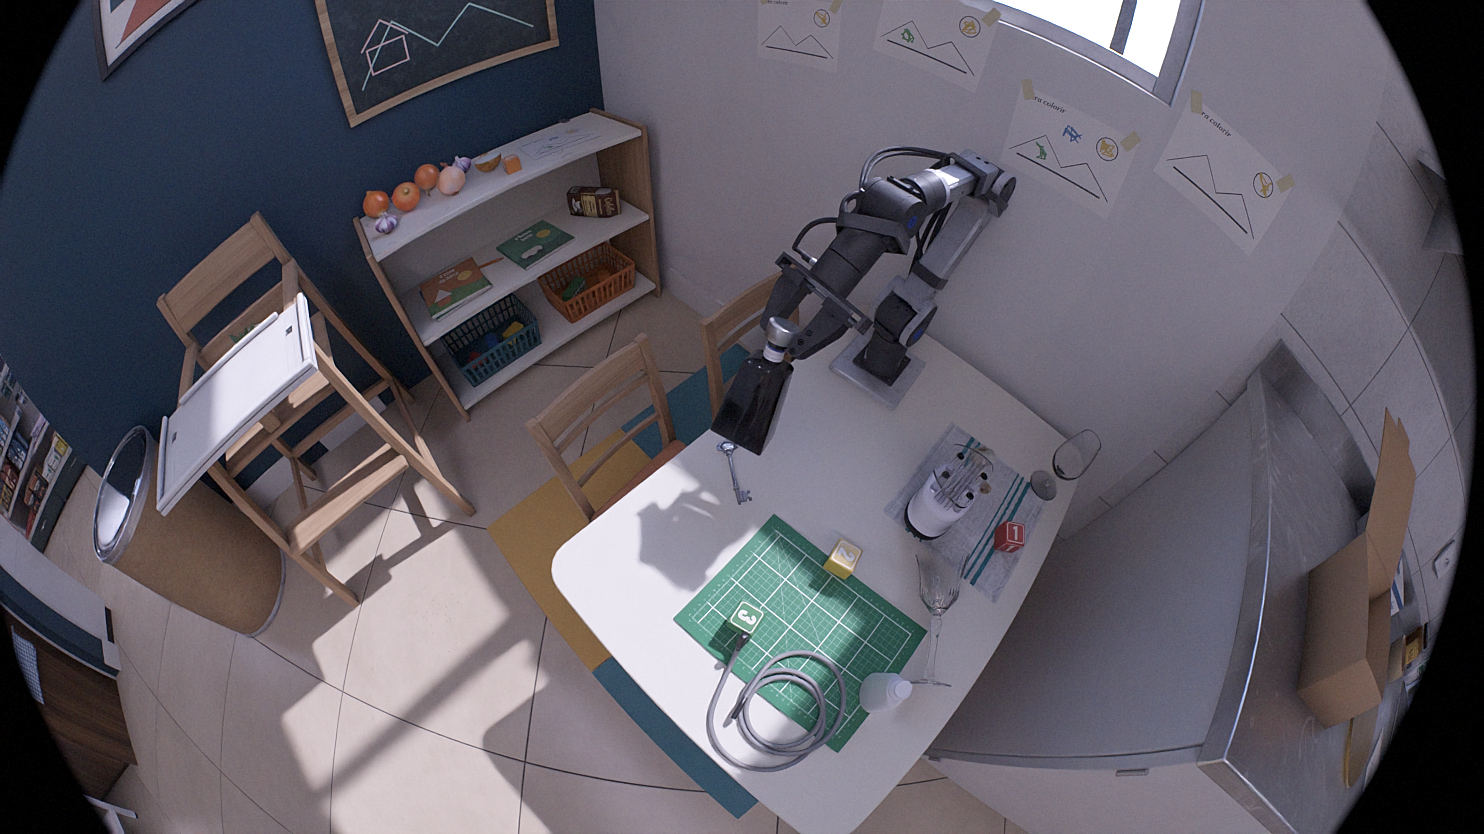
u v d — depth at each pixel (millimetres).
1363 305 172
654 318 1671
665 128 1226
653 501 715
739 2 784
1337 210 172
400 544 1118
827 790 456
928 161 750
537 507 1218
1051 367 785
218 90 442
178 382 690
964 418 818
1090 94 451
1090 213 567
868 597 622
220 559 717
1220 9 186
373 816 617
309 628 910
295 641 872
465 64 934
